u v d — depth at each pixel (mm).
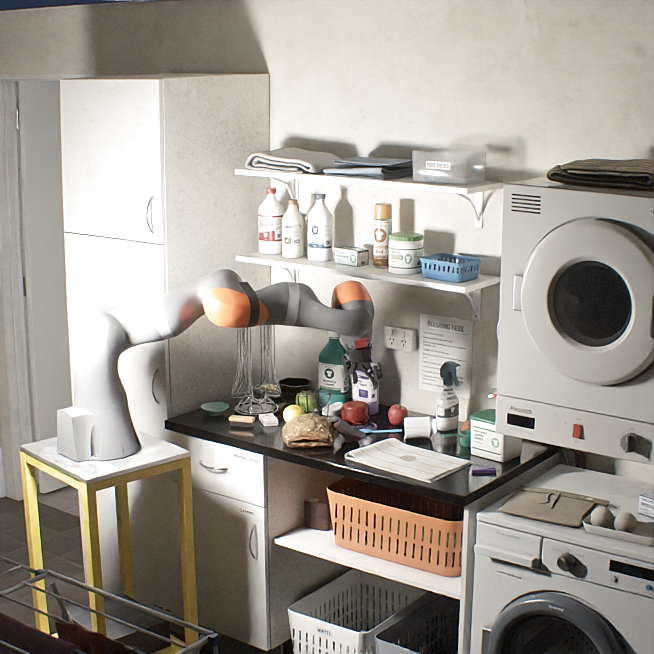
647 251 3102
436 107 4016
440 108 4007
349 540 3945
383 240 4097
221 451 4065
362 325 3746
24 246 5655
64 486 6029
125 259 4223
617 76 3605
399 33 4045
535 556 3406
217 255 4331
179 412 4288
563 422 3375
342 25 4177
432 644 4199
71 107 4253
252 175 4250
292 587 4187
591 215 3208
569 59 3691
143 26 4750
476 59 3889
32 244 5653
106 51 4902
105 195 4226
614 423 3278
